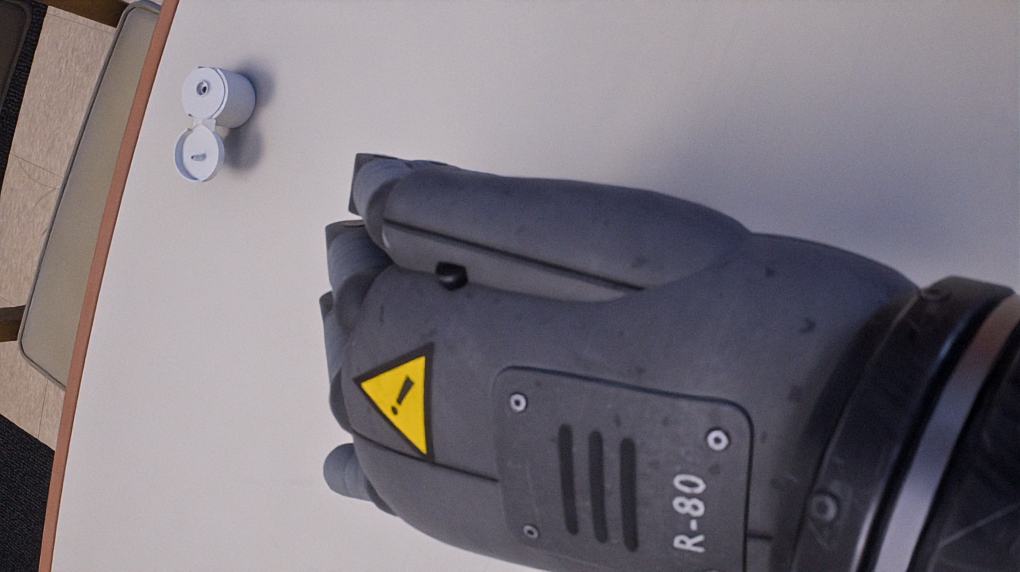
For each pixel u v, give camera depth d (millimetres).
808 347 87
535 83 310
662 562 102
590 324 102
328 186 336
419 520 132
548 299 107
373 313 123
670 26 295
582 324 103
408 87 323
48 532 401
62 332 720
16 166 1314
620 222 103
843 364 80
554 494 107
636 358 96
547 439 104
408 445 122
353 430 133
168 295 363
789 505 78
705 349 91
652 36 297
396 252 121
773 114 289
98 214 698
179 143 328
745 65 290
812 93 285
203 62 346
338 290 134
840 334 86
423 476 123
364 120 329
